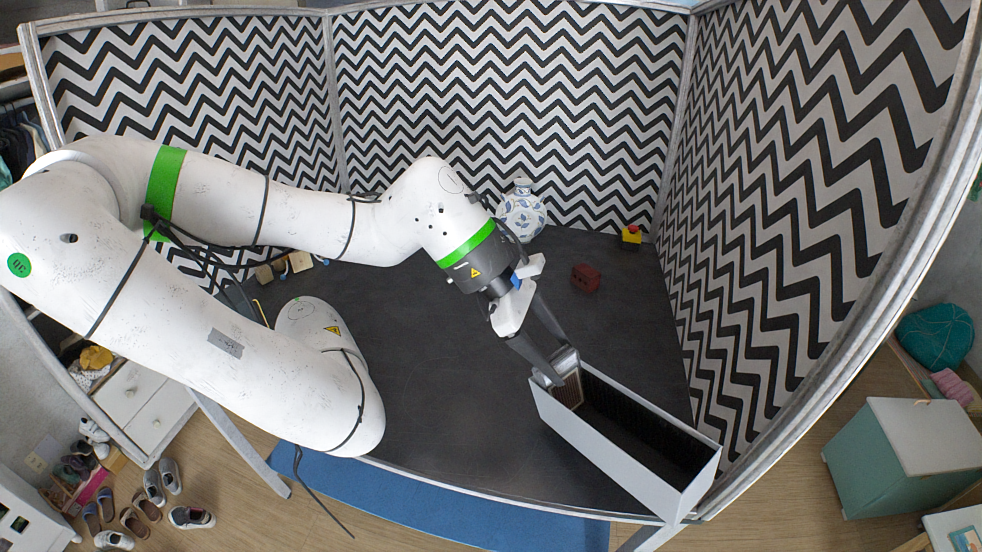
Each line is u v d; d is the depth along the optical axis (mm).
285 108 1061
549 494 553
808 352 349
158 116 624
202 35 664
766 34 467
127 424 1090
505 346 854
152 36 532
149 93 580
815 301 350
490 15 1013
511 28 1026
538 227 1224
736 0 561
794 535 1069
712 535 1148
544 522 1067
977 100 111
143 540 924
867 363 1361
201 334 264
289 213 431
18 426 769
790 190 426
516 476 582
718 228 707
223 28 718
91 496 985
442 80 1178
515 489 561
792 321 395
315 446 392
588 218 1352
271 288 1014
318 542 1121
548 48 1040
